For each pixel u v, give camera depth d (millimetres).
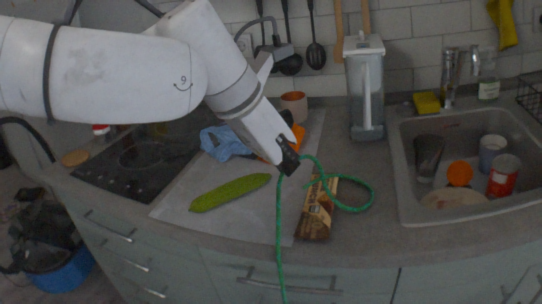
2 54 167
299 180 551
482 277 287
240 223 440
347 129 736
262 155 361
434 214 366
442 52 716
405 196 434
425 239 322
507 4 649
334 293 333
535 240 231
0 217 1113
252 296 441
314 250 358
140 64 209
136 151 716
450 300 307
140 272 555
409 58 837
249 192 530
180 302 531
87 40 192
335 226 404
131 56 206
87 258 889
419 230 345
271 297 426
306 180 547
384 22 852
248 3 978
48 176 565
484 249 263
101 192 529
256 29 979
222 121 881
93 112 183
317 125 784
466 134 661
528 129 484
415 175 665
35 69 171
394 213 401
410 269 332
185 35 303
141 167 636
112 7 1183
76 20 1112
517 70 723
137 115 204
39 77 170
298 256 357
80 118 181
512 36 620
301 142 706
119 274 544
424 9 810
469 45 544
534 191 308
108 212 490
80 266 818
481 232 288
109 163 649
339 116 820
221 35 328
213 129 759
